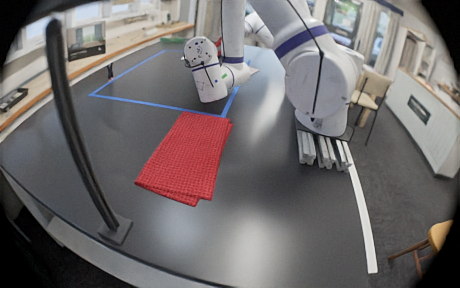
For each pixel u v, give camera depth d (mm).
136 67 1117
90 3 130
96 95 812
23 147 485
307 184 544
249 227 427
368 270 335
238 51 756
